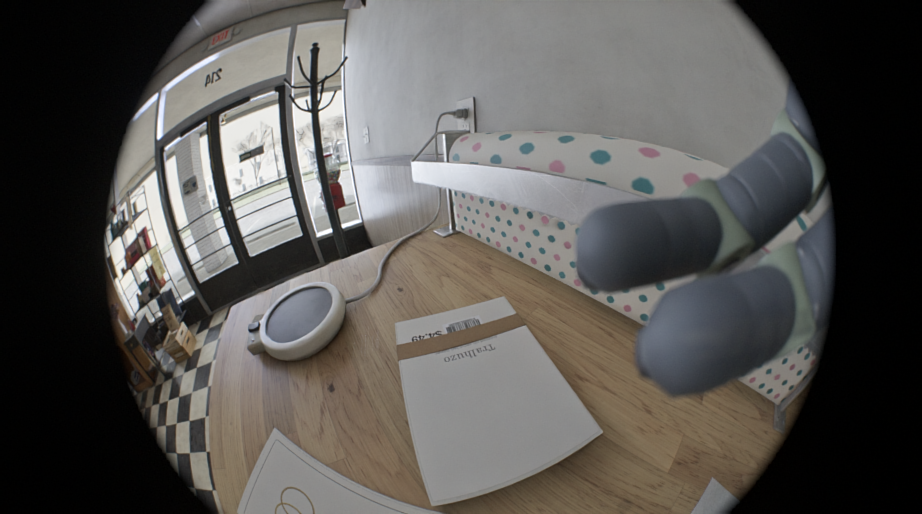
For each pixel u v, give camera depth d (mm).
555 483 76
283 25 621
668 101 148
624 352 162
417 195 836
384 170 1087
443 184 262
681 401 94
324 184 822
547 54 249
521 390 136
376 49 726
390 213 1231
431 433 108
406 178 872
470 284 279
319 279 296
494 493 76
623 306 184
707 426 57
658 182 121
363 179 1625
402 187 941
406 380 146
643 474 57
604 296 201
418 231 431
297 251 1883
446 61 432
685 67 96
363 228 2306
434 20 380
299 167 1582
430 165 271
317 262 2085
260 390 115
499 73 342
